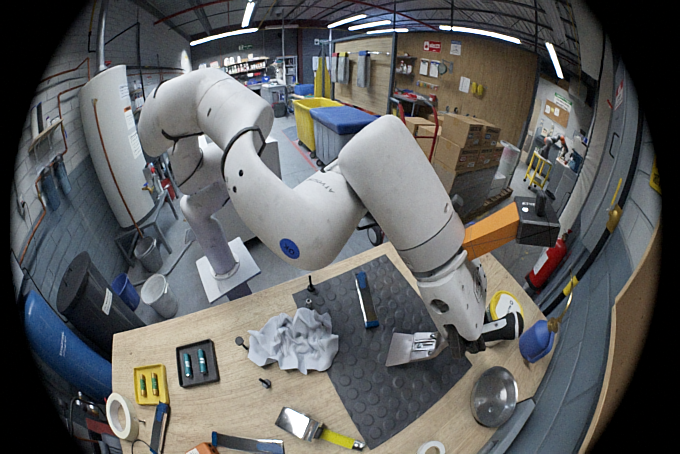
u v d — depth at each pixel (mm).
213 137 215
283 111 5261
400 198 161
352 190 205
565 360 193
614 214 148
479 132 1353
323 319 383
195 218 494
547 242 106
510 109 2196
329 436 242
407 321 410
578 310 270
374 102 2250
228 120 196
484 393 268
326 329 384
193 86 186
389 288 473
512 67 1792
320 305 440
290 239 168
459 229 171
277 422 221
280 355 336
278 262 1675
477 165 1553
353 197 203
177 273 1504
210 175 457
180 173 386
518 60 1621
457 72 2824
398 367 339
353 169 167
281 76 4998
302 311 391
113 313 663
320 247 167
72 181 593
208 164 442
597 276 230
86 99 450
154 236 1821
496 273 497
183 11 1714
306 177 2699
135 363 261
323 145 2498
